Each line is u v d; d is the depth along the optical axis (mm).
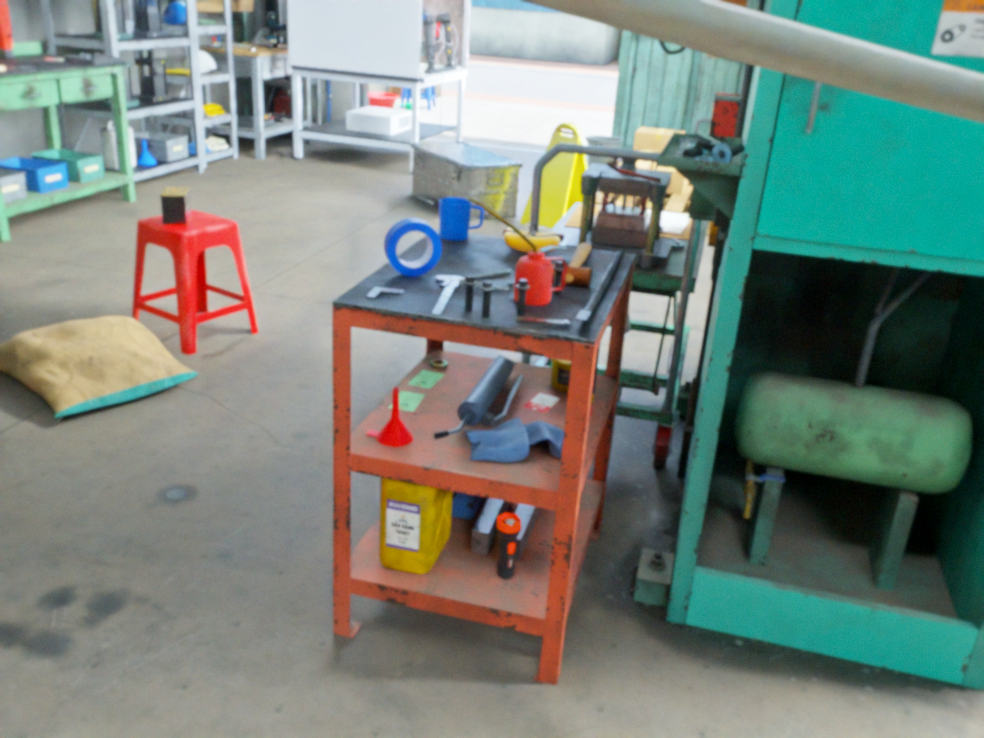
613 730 1883
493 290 1732
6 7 5104
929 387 2709
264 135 7171
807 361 2770
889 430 2094
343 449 1907
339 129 7311
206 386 3275
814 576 2295
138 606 2146
